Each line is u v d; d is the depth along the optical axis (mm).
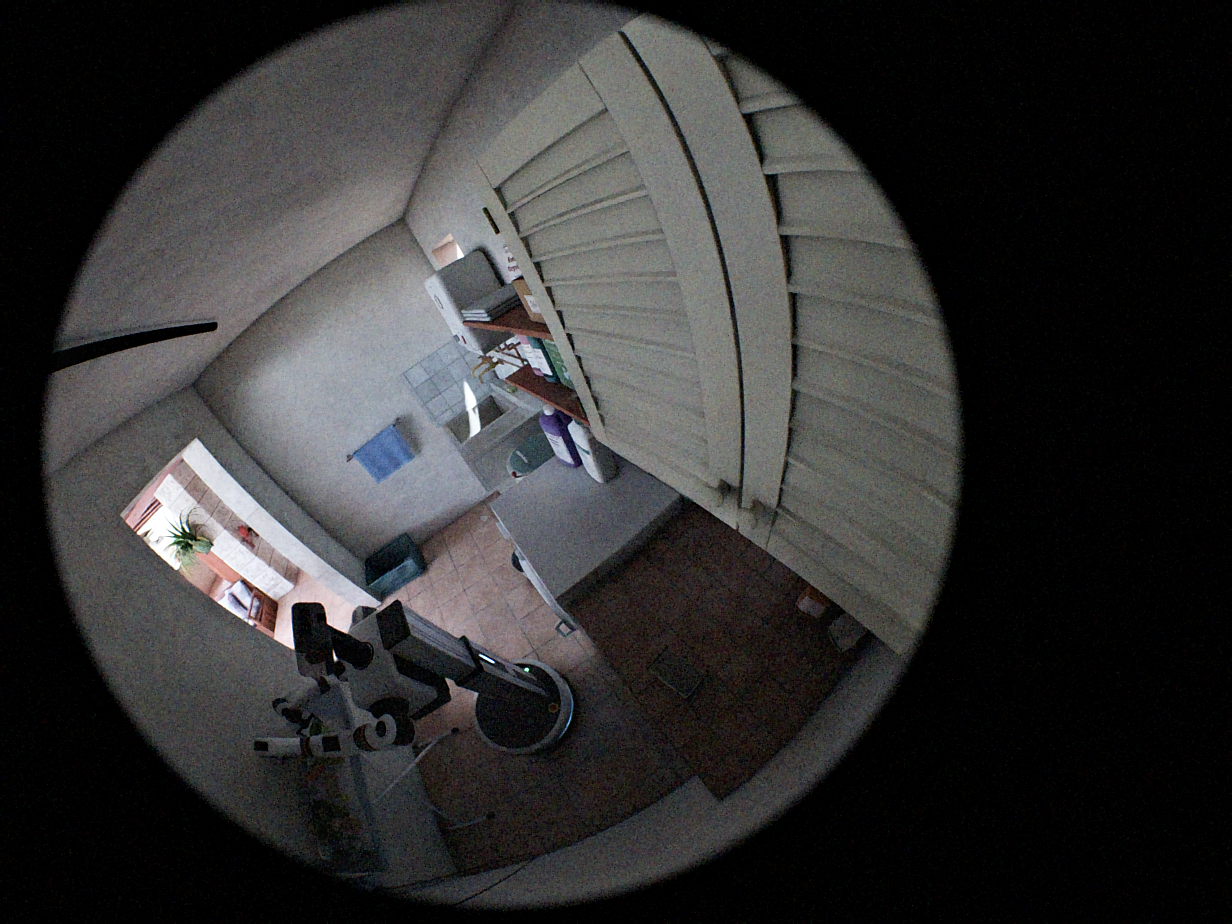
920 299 65
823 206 96
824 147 65
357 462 2462
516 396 2181
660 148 162
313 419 2195
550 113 206
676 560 906
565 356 587
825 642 461
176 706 510
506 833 875
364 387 2265
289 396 2057
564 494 1274
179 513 2501
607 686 1377
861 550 188
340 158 644
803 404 208
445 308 1369
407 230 1919
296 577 3603
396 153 823
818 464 216
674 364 349
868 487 164
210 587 4923
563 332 531
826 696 364
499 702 1337
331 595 3004
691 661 656
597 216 291
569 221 334
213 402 1806
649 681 674
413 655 770
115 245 235
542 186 310
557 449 1353
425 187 1240
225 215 506
